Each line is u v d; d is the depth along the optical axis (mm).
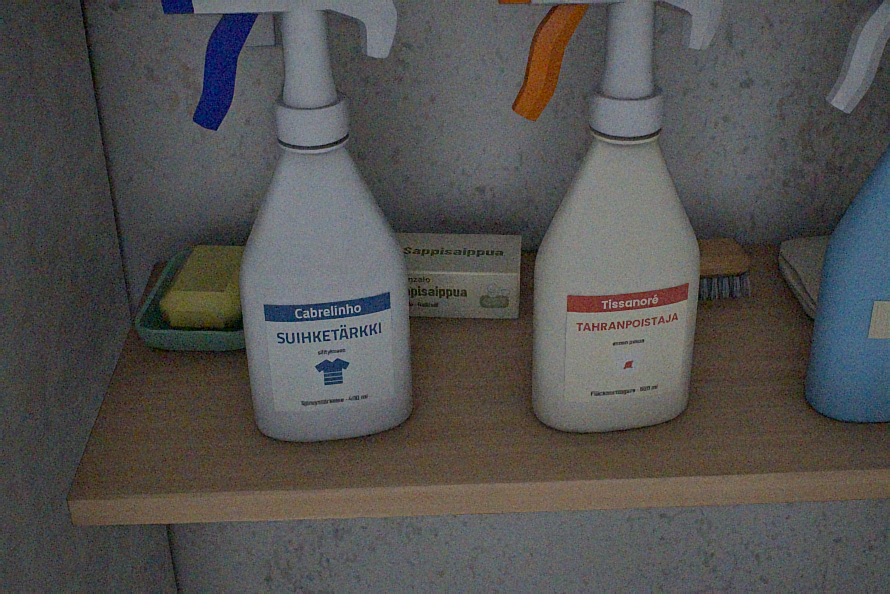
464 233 778
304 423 599
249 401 639
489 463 589
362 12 519
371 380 593
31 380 582
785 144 754
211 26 709
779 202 774
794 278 722
